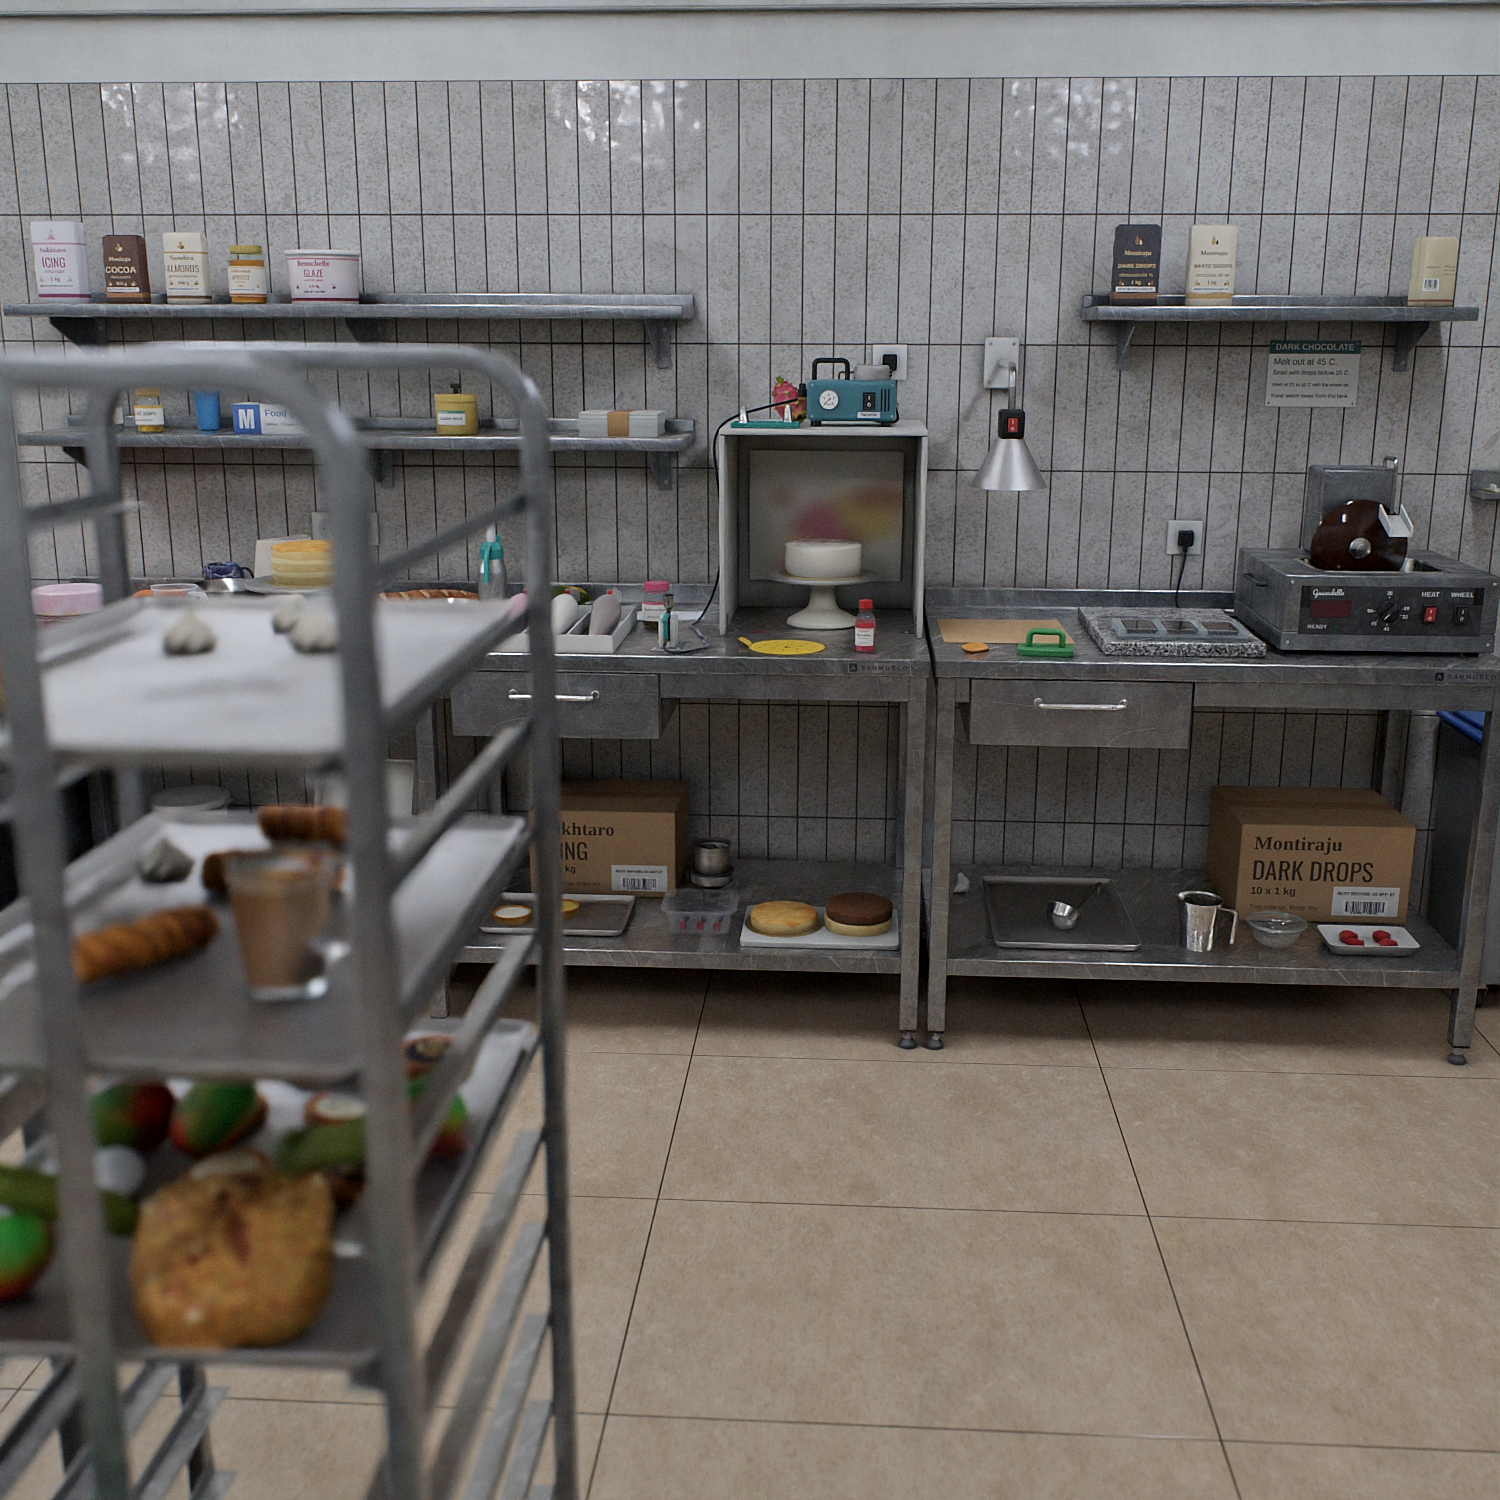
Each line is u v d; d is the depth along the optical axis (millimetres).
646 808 3958
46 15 3875
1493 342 3863
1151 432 3963
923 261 3896
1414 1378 2511
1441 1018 3832
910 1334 2617
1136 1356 2562
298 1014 1249
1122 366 3923
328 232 3965
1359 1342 2600
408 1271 1147
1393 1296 2725
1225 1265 2813
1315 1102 3411
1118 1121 3328
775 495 3991
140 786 1706
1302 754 4138
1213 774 4165
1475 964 3526
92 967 1274
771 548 4024
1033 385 3952
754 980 4043
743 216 3895
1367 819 3820
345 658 1035
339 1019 1240
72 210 3988
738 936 3729
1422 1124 3318
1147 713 3434
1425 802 4150
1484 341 3863
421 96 3872
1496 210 3791
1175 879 4129
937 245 3885
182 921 1339
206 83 3895
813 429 3560
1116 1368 2533
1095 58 3763
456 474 4092
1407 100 3744
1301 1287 2749
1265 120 3772
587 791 4102
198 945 1357
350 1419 2408
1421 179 3783
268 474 4121
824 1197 3030
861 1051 3646
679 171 3879
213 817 1716
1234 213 3827
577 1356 2557
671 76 3829
